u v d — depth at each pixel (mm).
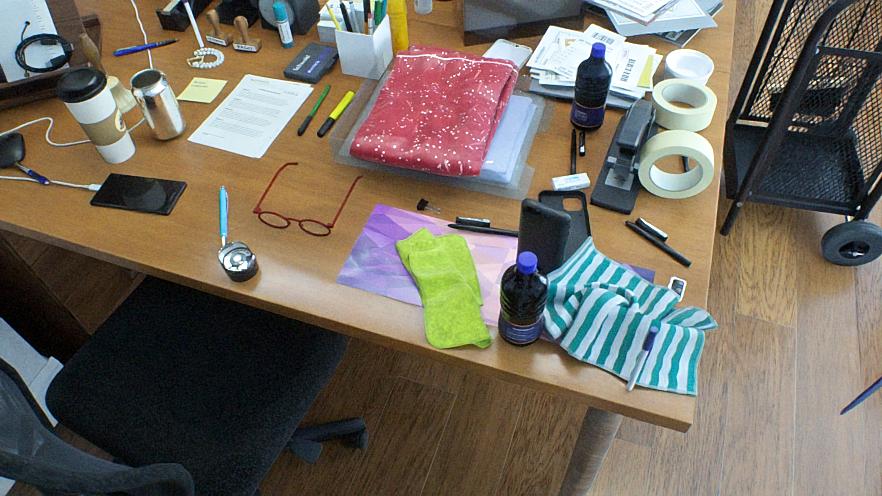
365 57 1227
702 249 964
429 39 1343
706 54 1277
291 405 1133
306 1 1348
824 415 1548
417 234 987
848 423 1532
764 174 1730
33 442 879
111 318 1254
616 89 1163
